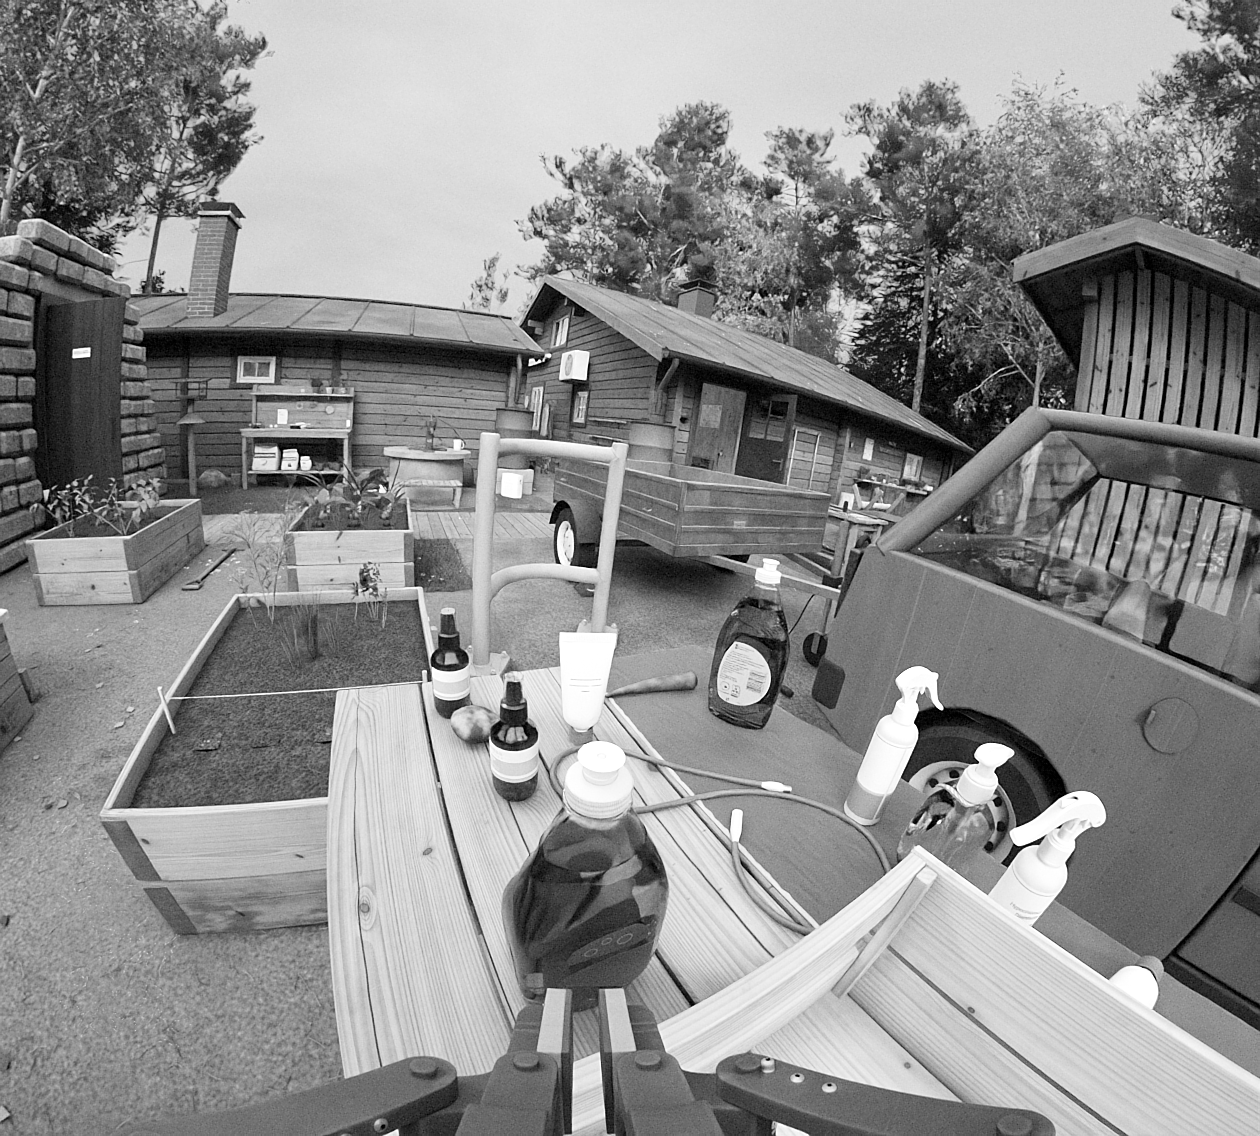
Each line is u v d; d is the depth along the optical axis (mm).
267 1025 471
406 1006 204
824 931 175
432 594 2764
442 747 477
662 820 429
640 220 16366
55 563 1395
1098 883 661
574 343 9066
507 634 2421
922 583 1140
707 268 15426
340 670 1212
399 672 1273
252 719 901
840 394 7732
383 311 6757
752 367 6377
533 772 421
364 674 1219
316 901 726
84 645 1274
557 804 430
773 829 427
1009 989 155
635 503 2827
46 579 1368
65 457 1965
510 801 421
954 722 1095
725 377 6523
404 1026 190
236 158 8428
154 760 651
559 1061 61
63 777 699
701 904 334
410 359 6199
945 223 11503
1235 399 1463
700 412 8620
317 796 756
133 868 477
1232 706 489
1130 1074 82
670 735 572
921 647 1141
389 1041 176
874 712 1265
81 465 2057
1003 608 947
